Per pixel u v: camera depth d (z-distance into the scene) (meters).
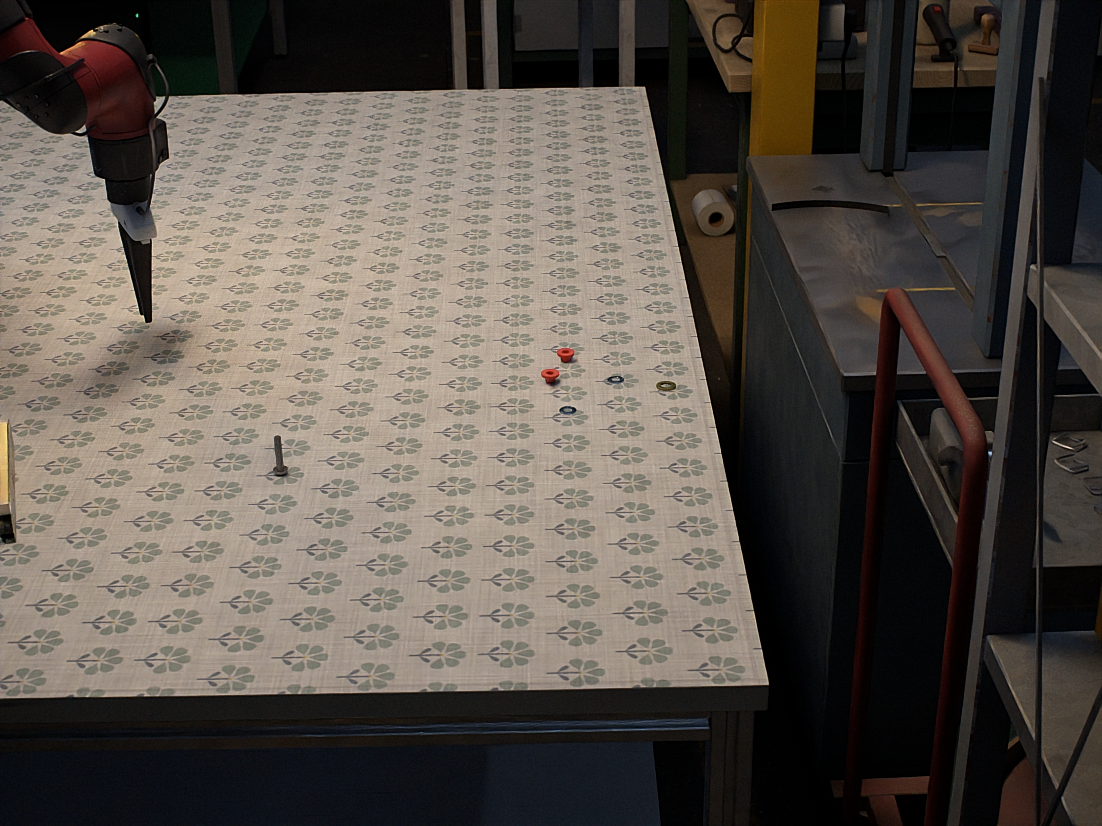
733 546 1.740
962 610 1.796
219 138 2.980
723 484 1.855
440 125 3.024
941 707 1.860
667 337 2.201
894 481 2.372
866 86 2.996
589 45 4.925
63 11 5.525
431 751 2.485
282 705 1.533
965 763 1.710
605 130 2.983
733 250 4.319
